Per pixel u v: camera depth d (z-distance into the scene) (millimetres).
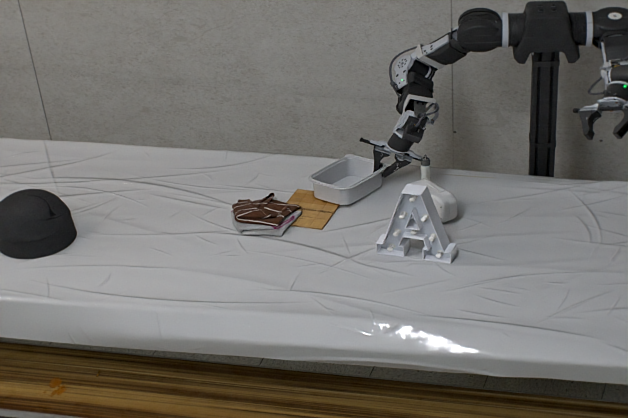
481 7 3891
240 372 3538
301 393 3456
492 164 4225
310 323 3218
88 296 3360
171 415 3409
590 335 3136
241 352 3281
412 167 3822
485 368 3140
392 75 4111
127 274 3443
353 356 3202
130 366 3581
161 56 4282
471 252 3452
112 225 3638
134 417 3409
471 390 3435
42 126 4589
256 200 3688
